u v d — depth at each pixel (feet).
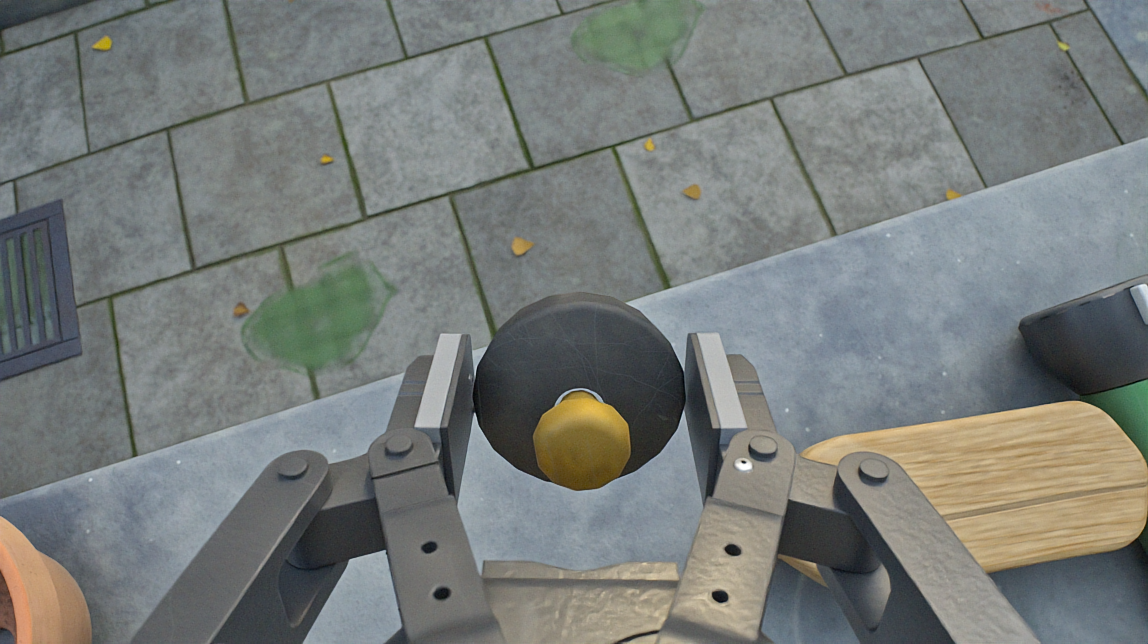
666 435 0.608
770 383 1.163
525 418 0.594
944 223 1.233
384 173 4.465
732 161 4.462
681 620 0.343
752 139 4.501
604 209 4.383
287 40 4.737
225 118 4.582
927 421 1.143
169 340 4.197
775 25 4.716
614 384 0.577
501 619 0.370
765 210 4.373
